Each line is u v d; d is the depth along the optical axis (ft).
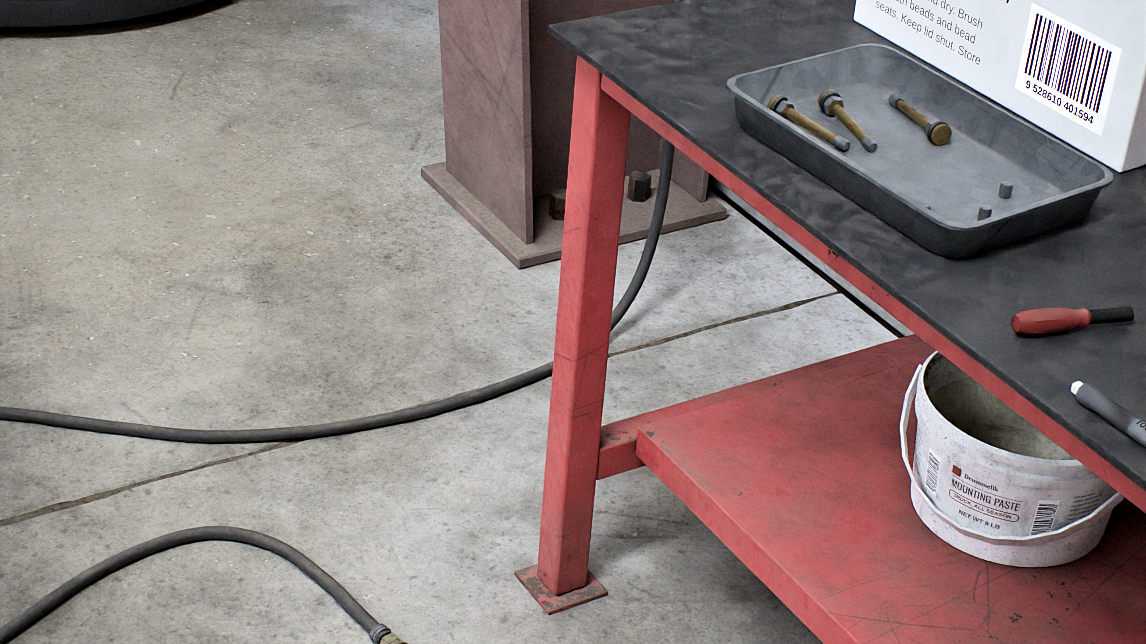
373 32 11.669
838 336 9.209
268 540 7.595
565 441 7.105
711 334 9.146
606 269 6.767
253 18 11.717
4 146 10.184
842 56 6.009
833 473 7.077
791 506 6.896
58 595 7.252
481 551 7.708
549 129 9.825
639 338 9.074
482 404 8.545
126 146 10.275
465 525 7.837
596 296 6.806
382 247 9.597
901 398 7.511
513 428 8.412
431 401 8.543
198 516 7.766
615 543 7.808
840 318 9.344
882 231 5.346
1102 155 5.767
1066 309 4.954
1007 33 5.960
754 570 6.763
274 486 7.961
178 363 8.644
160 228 9.601
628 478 8.172
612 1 9.631
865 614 6.438
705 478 6.998
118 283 9.156
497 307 9.212
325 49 11.427
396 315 9.093
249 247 9.509
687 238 9.879
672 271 9.599
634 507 8.011
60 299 9.008
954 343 4.935
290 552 7.542
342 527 7.772
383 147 10.465
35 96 10.678
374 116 10.759
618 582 7.609
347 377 8.645
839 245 5.266
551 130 9.835
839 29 6.463
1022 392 4.756
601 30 6.323
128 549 7.490
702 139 5.730
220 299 9.103
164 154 10.231
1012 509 6.552
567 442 7.099
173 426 8.253
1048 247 5.337
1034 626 6.446
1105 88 5.692
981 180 5.609
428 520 7.847
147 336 8.804
